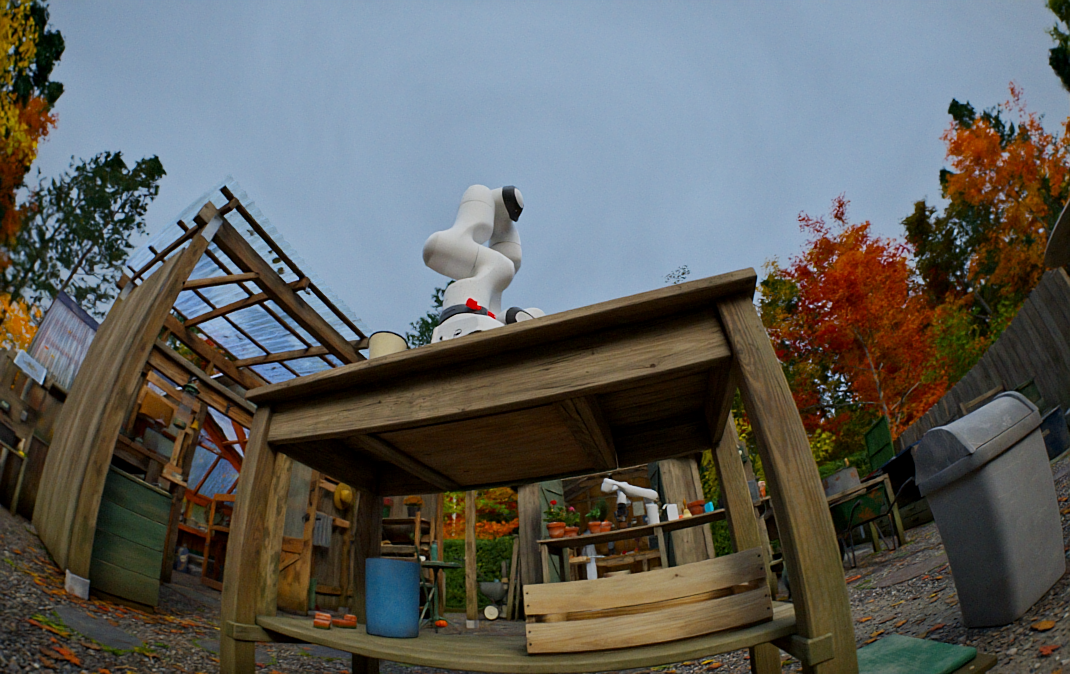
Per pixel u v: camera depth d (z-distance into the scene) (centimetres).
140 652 46.3
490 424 77.7
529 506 531.5
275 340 318.5
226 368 334.3
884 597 99.0
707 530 440.4
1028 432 38.7
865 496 251.6
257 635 55.9
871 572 169.6
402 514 451.0
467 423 76.8
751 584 53.4
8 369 127.0
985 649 23.0
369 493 116.3
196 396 153.9
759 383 54.8
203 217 169.3
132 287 232.2
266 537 171.6
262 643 118.1
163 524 117.3
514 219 125.7
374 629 69.4
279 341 322.4
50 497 88.2
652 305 66.6
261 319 292.0
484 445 86.7
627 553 600.5
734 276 63.3
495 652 57.3
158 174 1556.2
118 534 90.7
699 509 283.1
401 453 87.3
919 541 191.4
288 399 86.0
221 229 182.8
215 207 178.6
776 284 2984.8
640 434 105.7
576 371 68.0
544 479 107.6
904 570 125.9
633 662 43.0
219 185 179.1
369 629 69.9
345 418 77.4
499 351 74.5
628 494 308.7
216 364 322.1
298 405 84.1
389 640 64.6
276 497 185.6
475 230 105.0
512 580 479.7
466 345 72.4
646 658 42.9
